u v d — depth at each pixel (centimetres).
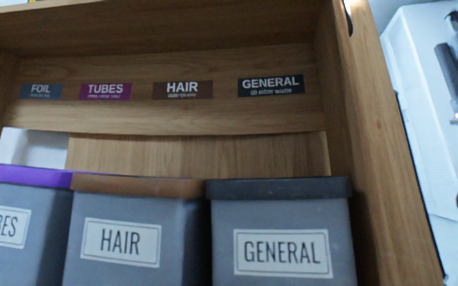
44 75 105.1
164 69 97.0
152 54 101.0
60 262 51.3
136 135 90.1
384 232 37.6
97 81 99.5
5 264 46.7
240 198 45.2
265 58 92.0
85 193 50.8
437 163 253.0
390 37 358.2
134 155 86.7
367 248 42.2
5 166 55.5
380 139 75.0
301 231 41.5
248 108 84.8
